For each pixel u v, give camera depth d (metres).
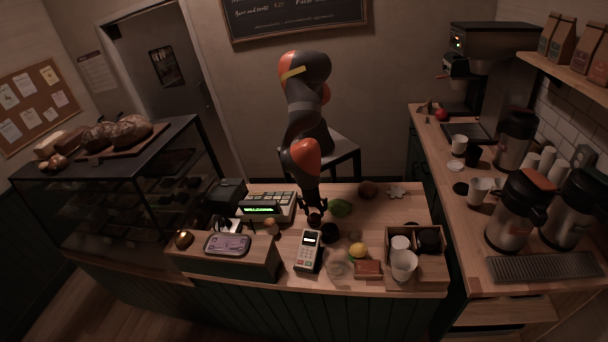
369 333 1.153
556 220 0.769
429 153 1.421
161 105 2.486
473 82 1.622
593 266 0.697
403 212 1.109
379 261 0.886
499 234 0.824
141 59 2.183
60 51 2.084
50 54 1.987
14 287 1.640
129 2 1.789
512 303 1.020
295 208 1.240
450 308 1.004
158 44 2.069
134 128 0.955
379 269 0.897
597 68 0.623
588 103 0.809
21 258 1.733
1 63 1.570
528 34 0.989
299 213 1.209
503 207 0.781
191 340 1.595
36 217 1.194
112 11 1.849
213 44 1.949
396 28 1.667
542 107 1.118
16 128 1.730
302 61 0.960
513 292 0.735
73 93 2.255
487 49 1.080
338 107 2.136
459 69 1.504
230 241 0.924
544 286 0.712
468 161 1.252
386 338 1.174
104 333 1.661
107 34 2.030
